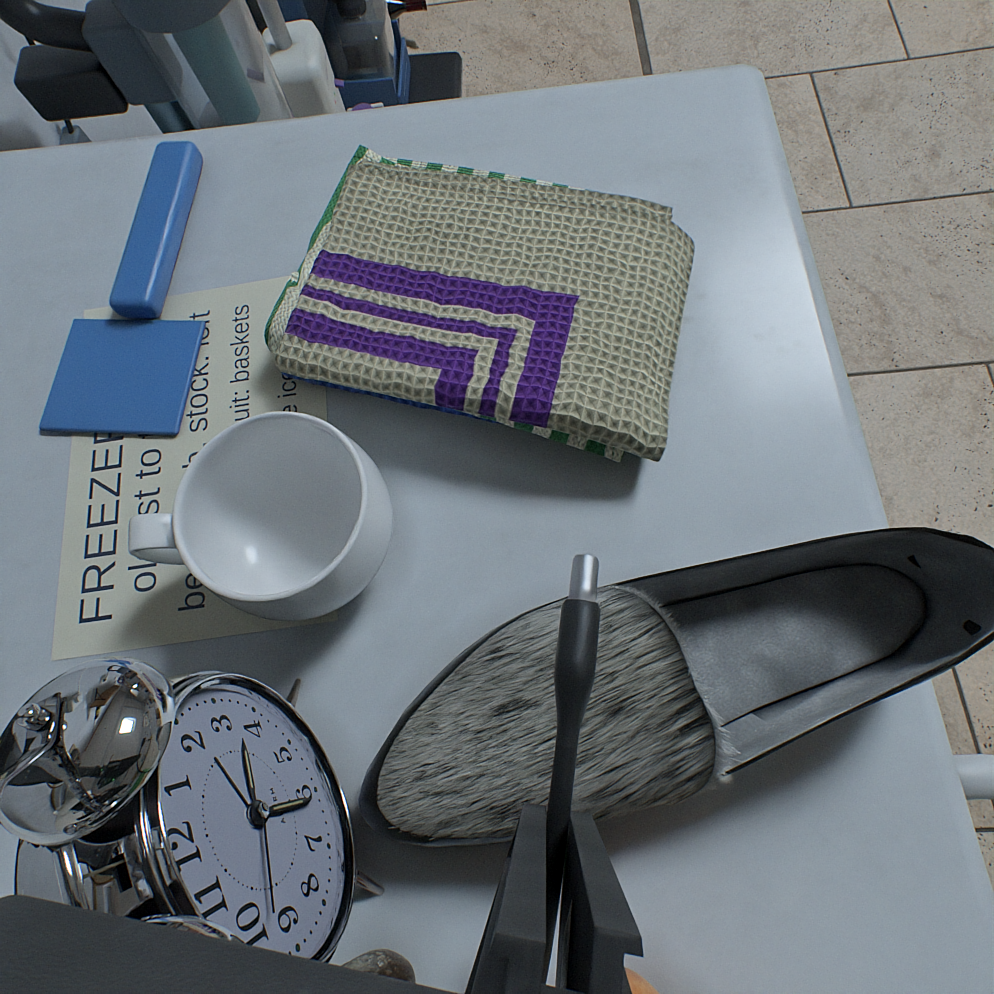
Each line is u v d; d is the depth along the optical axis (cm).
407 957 24.8
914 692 26.3
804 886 24.5
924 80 143.8
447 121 38.7
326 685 28.5
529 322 29.2
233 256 36.8
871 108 142.7
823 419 30.5
